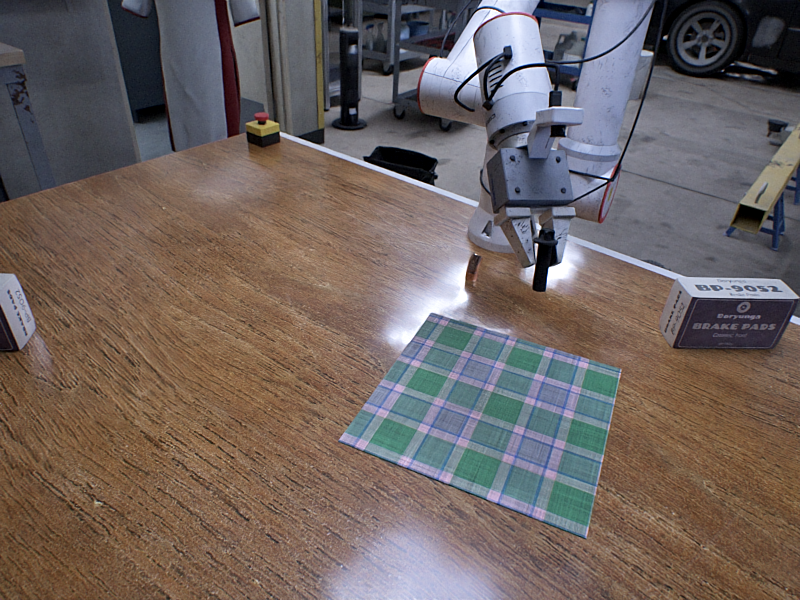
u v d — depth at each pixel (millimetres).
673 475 738
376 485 704
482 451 754
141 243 1156
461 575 614
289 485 697
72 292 1005
